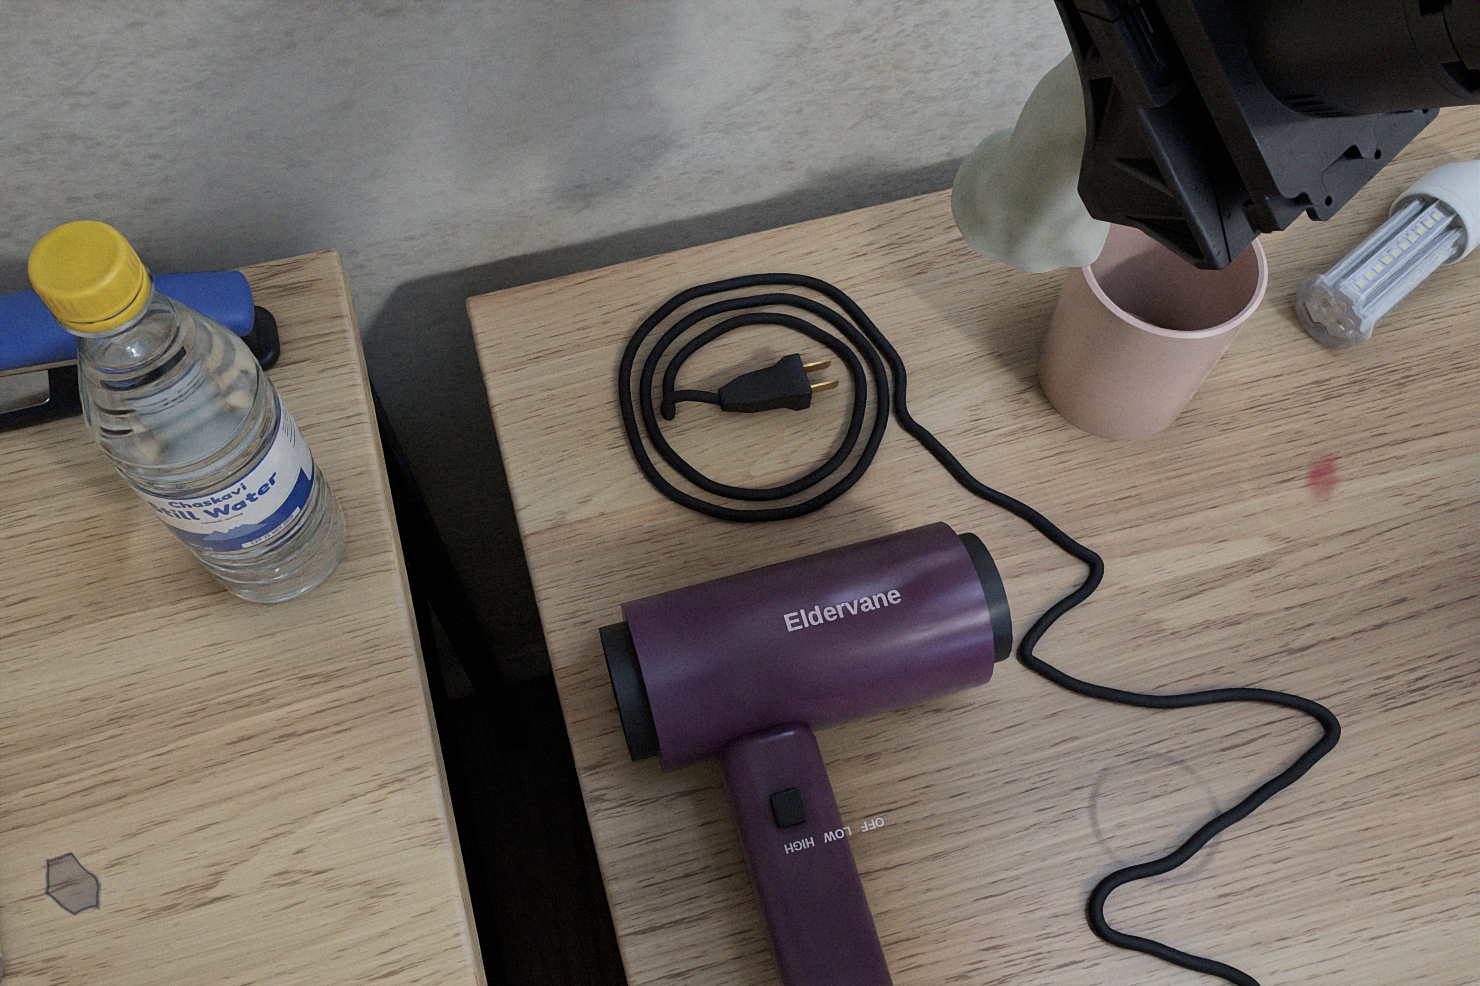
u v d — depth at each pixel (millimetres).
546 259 805
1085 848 588
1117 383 634
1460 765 607
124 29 579
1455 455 678
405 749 563
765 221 833
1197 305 669
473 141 699
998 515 660
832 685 554
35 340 584
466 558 1136
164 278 609
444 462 983
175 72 607
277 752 562
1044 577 645
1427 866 587
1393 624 637
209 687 574
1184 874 584
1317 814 596
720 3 663
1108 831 592
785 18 684
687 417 682
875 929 533
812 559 578
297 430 533
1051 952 568
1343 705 619
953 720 613
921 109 780
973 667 568
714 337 700
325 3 597
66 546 602
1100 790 600
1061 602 634
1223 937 572
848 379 693
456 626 1049
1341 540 656
